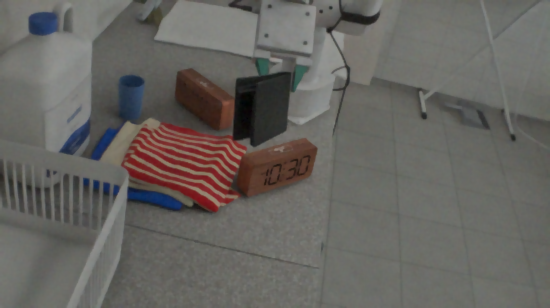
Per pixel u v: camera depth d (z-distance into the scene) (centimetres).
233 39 162.6
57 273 86.3
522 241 260.7
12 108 92.4
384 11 330.8
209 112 124.9
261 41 84.9
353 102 338.3
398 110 340.3
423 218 262.9
